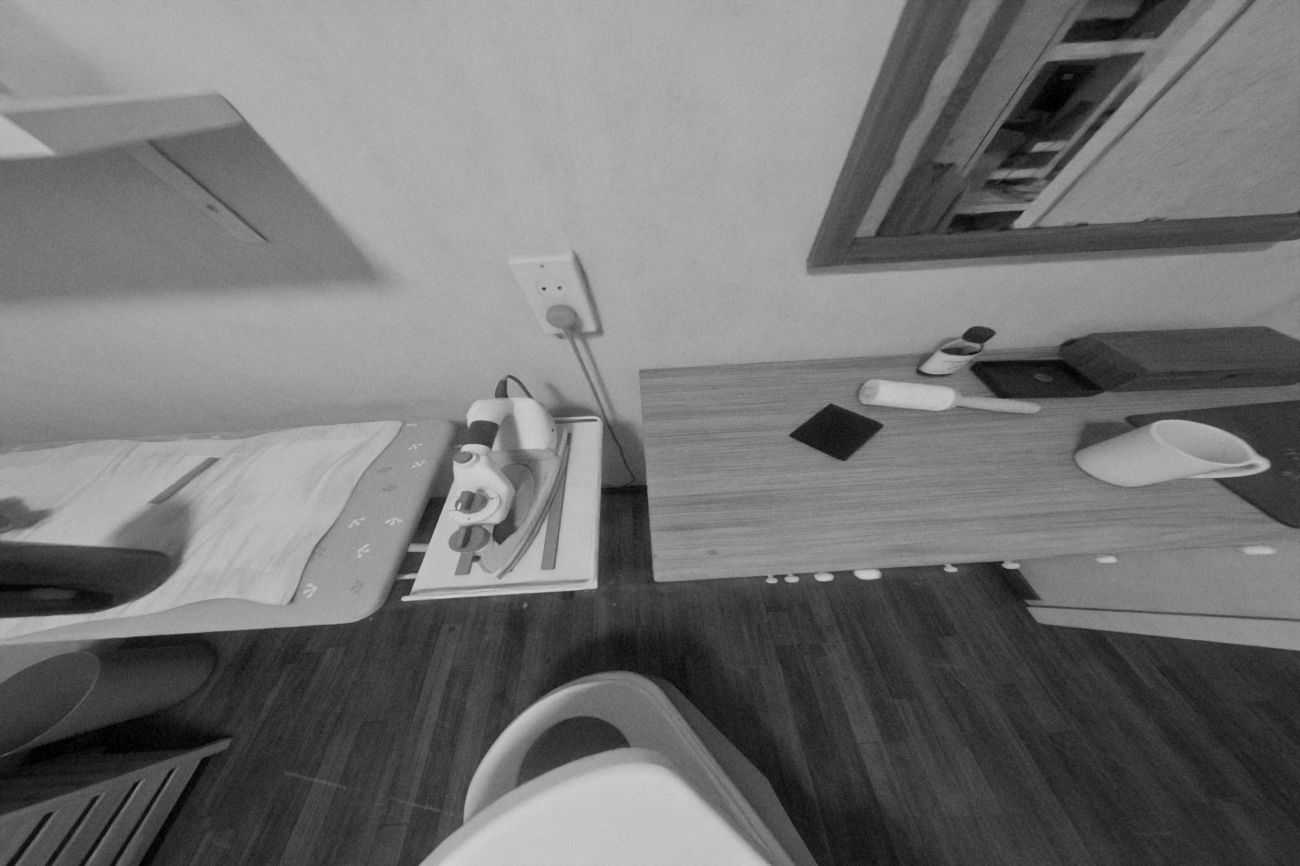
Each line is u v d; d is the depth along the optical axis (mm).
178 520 461
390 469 509
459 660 993
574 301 438
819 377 585
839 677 936
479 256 399
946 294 495
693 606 1069
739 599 1078
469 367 588
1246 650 945
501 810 405
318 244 375
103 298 422
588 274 430
